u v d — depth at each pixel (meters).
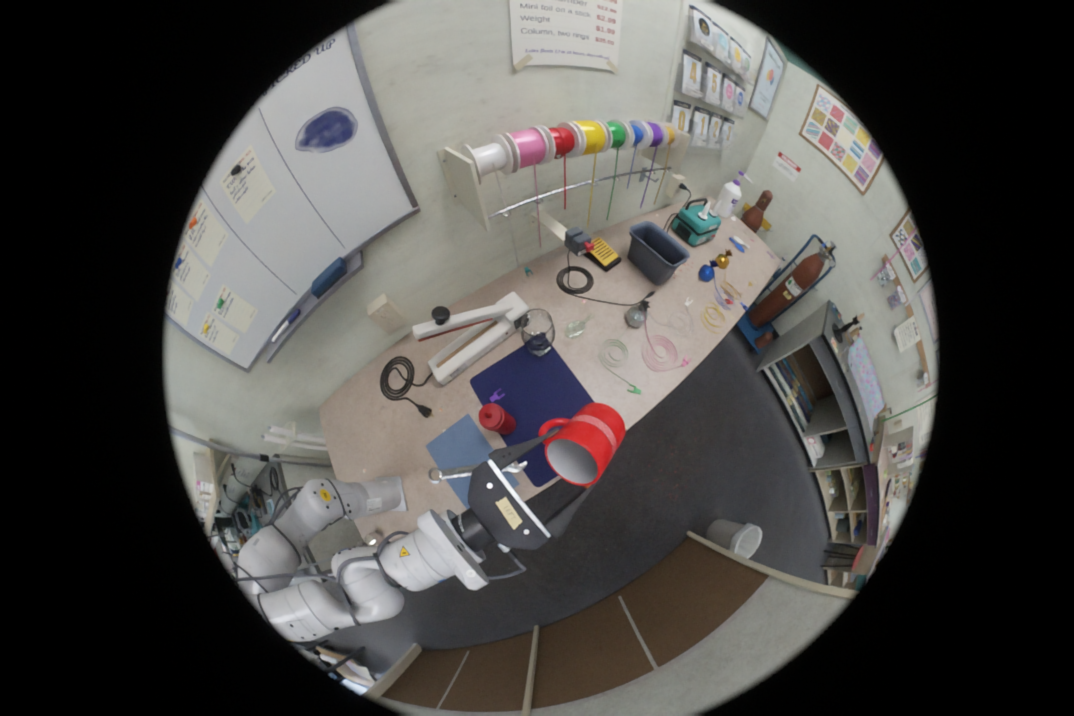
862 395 0.610
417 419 0.614
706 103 0.410
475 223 0.558
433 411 0.624
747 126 0.573
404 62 0.111
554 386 0.644
